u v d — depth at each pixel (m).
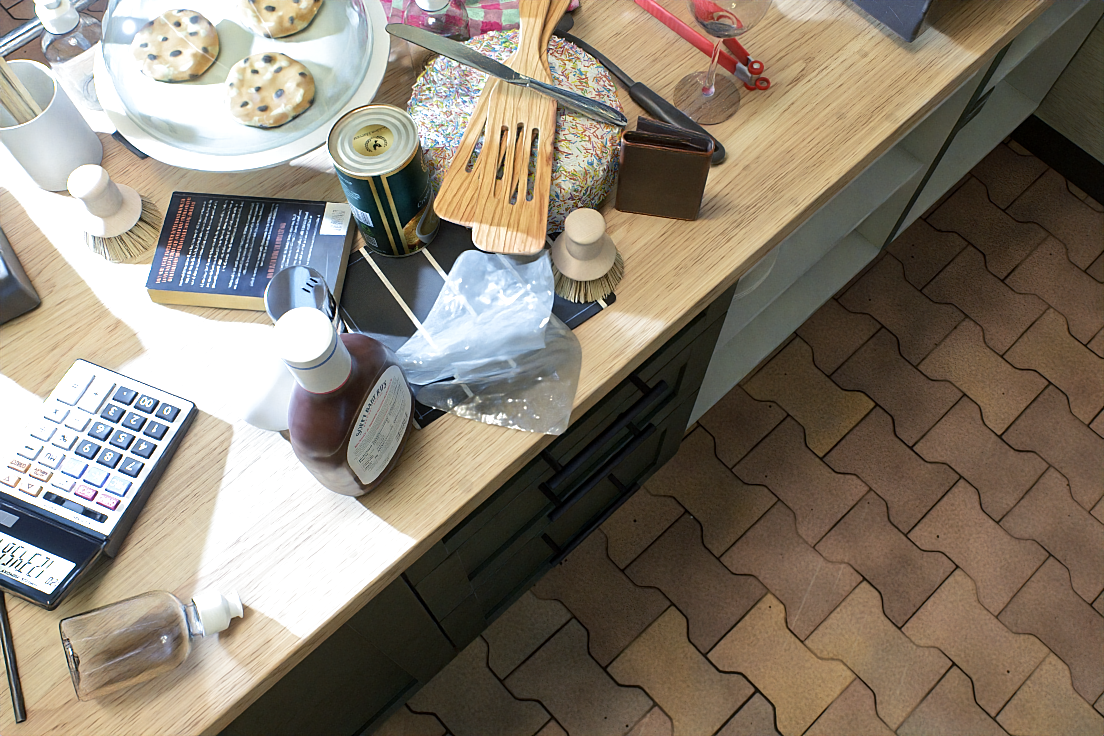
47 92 0.939
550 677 1.636
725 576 1.704
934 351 1.878
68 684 0.772
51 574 0.762
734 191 0.958
